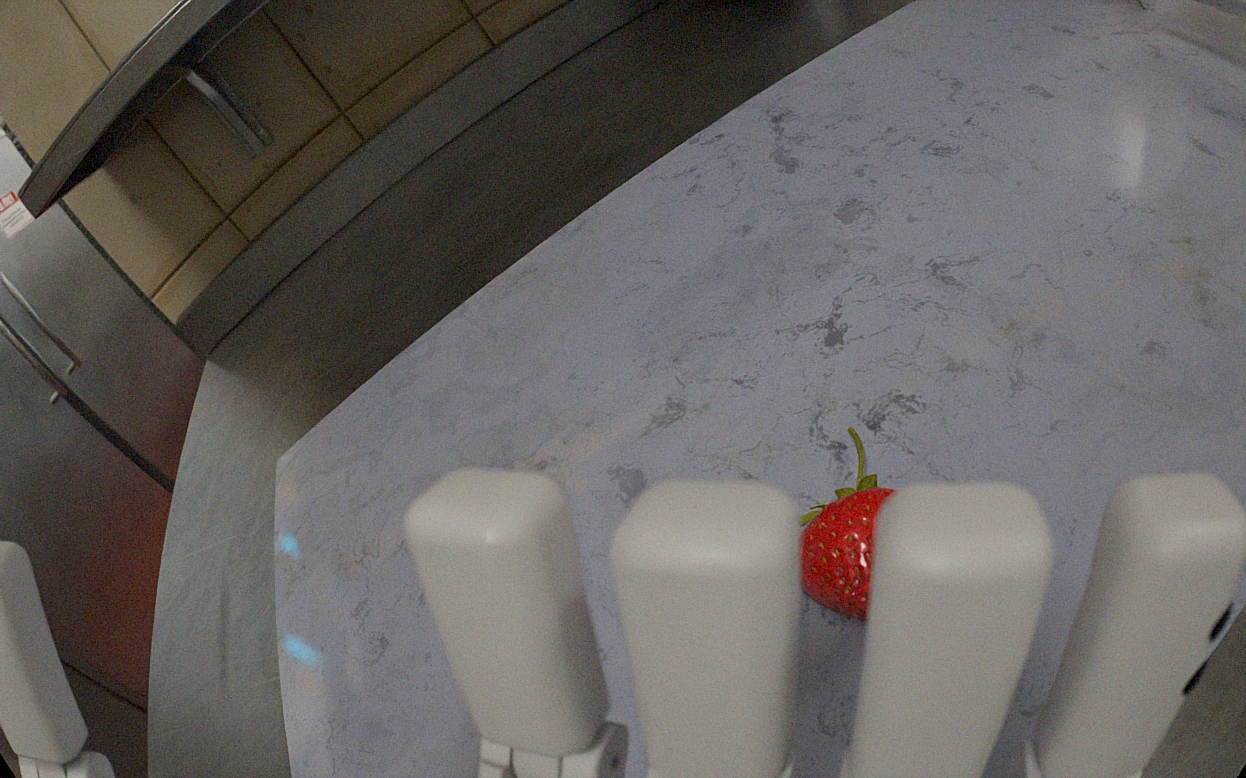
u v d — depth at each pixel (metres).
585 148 0.394
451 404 0.275
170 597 0.303
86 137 0.316
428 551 0.053
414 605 0.208
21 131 0.386
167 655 0.267
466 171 0.481
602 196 0.337
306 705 0.198
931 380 0.170
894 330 0.187
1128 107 0.190
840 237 0.226
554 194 0.368
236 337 0.540
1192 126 0.166
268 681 0.218
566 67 0.555
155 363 1.750
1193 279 0.136
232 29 0.448
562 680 0.056
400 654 0.196
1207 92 0.170
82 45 0.383
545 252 0.323
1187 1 0.209
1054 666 0.105
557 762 0.063
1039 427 0.143
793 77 0.329
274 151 0.537
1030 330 0.161
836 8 0.378
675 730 0.051
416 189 0.519
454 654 0.058
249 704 0.214
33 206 0.314
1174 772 0.072
